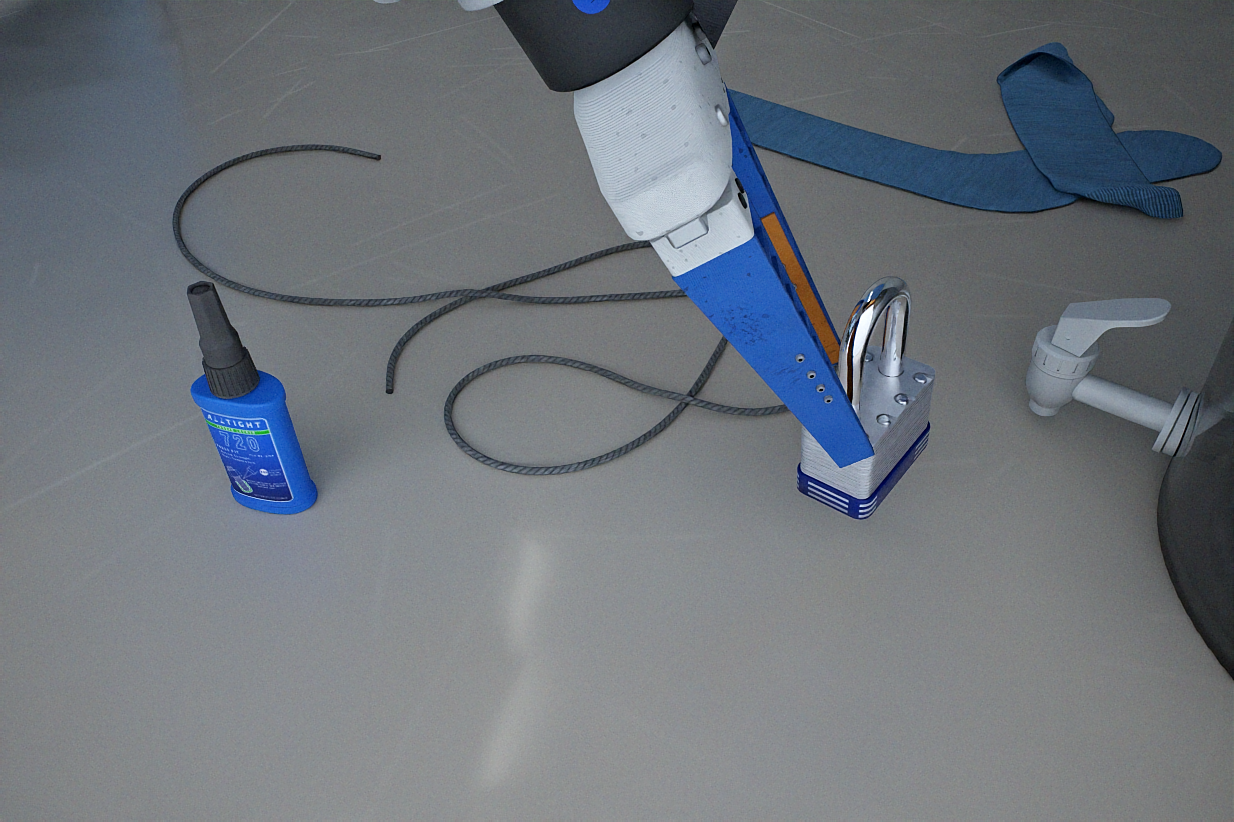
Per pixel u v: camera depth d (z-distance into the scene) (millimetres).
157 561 388
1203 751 321
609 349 493
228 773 319
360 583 379
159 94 746
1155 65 772
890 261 554
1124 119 696
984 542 392
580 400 462
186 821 306
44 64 796
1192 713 332
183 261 561
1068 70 738
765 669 347
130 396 468
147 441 443
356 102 731
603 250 559
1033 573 379
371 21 867
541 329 507
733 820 305
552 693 340
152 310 523
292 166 652
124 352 495
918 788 312
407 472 426
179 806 310
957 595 372
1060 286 533
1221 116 698
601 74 238
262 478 393
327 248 571
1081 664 347
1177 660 348
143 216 602
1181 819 304
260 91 749
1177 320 507
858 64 779
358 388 471
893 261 554
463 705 337
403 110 719
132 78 771
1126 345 491
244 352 366
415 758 322
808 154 653
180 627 364
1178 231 576
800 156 651
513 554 389
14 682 346
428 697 340
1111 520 400
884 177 627
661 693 340
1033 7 878
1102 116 691
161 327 511
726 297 254
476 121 703
